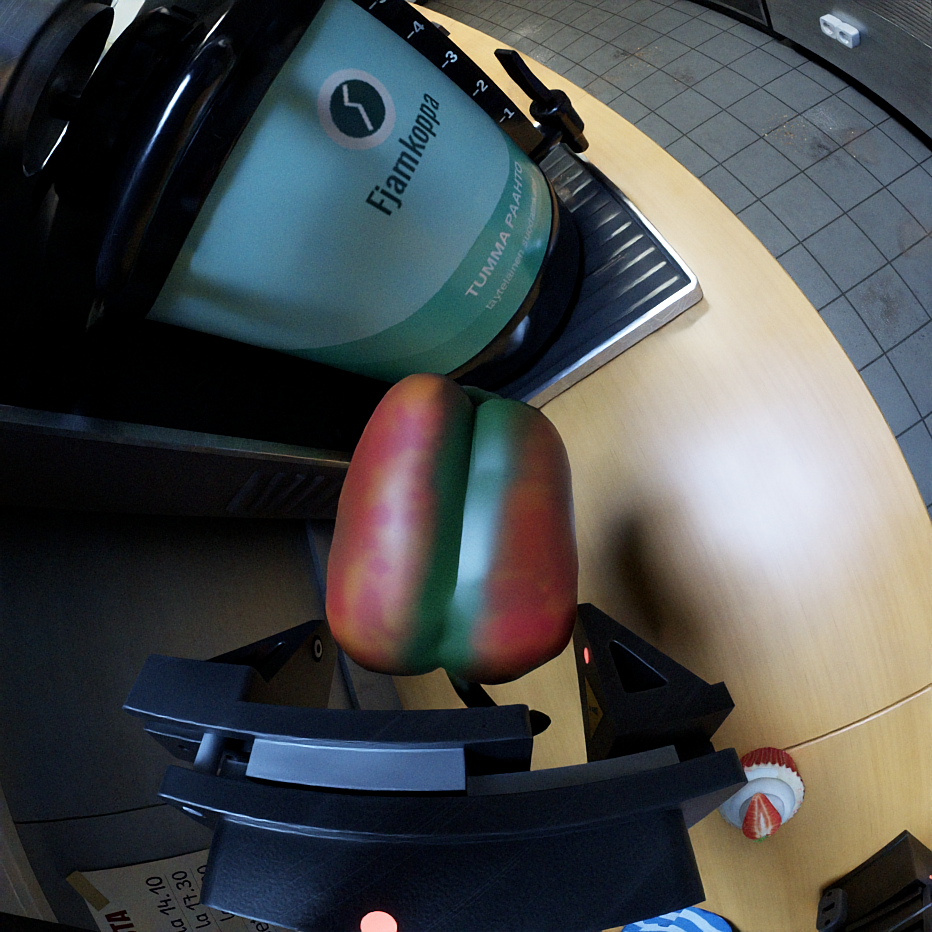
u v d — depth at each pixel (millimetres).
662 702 87
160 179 103
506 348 337
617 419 352
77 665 248
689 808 52
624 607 331
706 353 306
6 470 183
